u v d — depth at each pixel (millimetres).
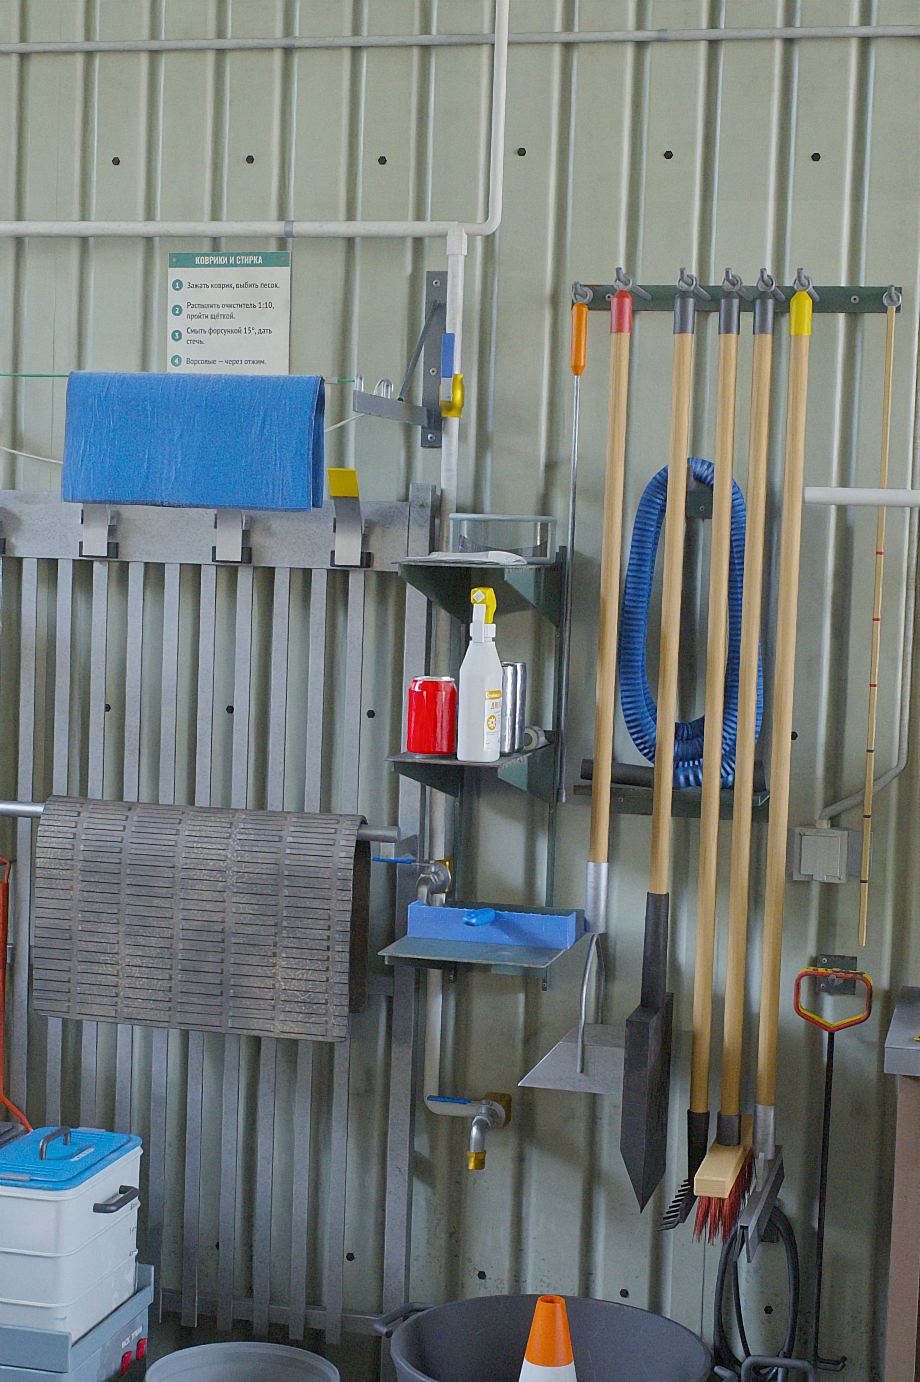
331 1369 3448
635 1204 3650
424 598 3600
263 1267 3735
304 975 3506
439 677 3307
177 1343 3862
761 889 3572
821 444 3508
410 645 3610
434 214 3634
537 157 3588
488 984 3687
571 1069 3338
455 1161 3731
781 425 3523
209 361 3735
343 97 3660
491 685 3225
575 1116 3665
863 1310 3571
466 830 3693
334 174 3669
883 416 3426
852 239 3490
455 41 3588
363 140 3655
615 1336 3622
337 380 3248
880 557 3440
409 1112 3656
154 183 3756
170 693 3715
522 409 3618
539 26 3575
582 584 3611
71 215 3783
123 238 3763
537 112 3584
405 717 3619
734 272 3523
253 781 3764
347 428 3701
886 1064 3093
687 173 3533
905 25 3424
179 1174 3840
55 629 3833
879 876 3525
